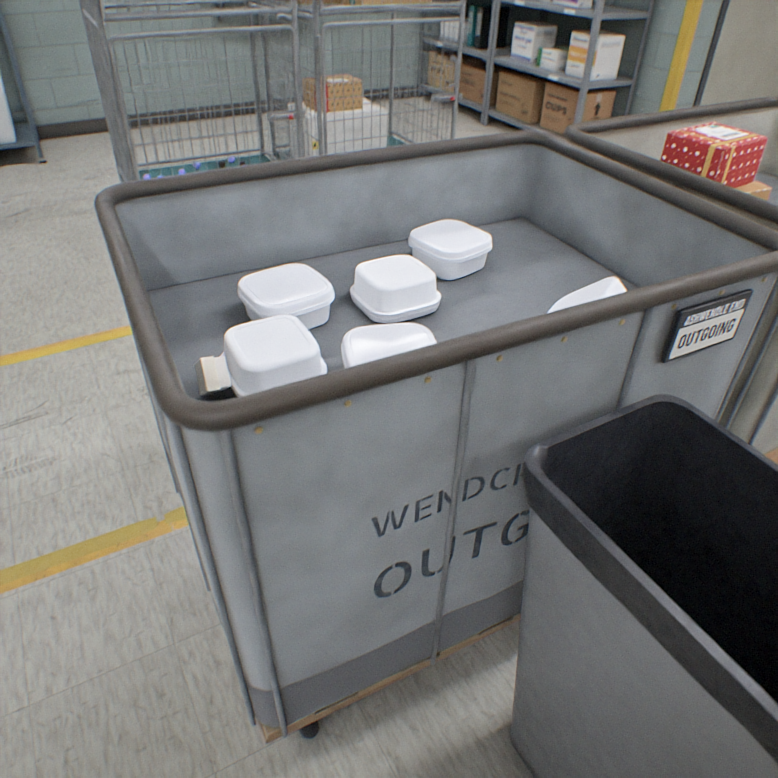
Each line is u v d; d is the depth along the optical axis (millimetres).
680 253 1168
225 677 1309
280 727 1045
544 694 982
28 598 1441
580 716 893
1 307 2485
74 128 4366
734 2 3683
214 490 683
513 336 730
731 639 887
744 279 902
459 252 1207
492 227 1475
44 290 2603
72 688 1276
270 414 621
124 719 1230
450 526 912
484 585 1075
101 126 4447
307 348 928
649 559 996
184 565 1532
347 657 999
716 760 638
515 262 1329
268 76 3295
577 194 1374
